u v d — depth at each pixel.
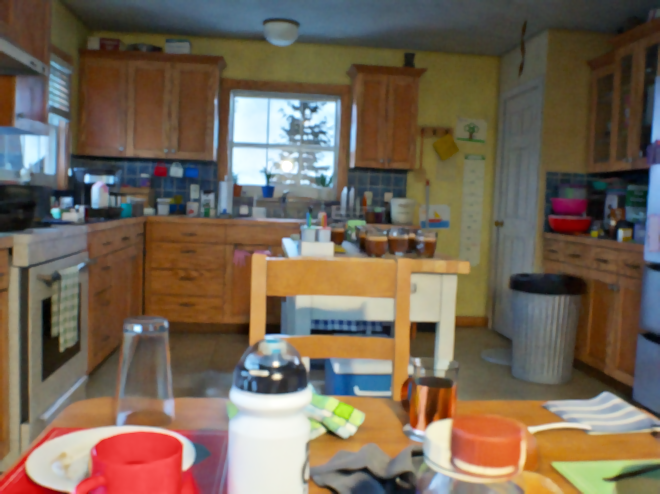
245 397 0.546
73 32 4.772
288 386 0.545
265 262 1.448
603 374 3.998
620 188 4.342
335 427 0.875
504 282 5.371
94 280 3.427
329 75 5.471
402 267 1.480
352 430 0.904
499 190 5.519
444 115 5.595
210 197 5.330
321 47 5.447
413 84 5.228
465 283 5.727
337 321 2.990
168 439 0.606
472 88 5.602
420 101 5.565
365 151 5.239
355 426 0.910
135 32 5.275
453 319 2.149
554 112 4.693
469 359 4.504
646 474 0.786
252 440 0.542
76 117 4.944
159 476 0.546
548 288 3.835
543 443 0.895
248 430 0.547
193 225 4.861
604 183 4.627
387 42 5.309
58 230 2.594
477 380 3.962
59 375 2.639
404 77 5.216
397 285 1.477
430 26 4.772
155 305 4.876
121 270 4.111
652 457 0.853
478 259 5.722
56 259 2.657
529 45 4.973
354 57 5.481
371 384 2.427
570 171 4.739
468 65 5.584
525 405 1.069
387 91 5.211
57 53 4.380
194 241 4.870
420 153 5.599
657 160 3.153
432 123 5.590
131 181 5.365
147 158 5.216
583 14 4.287
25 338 2.306
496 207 5.562
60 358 2.647
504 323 5.330
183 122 5.078
